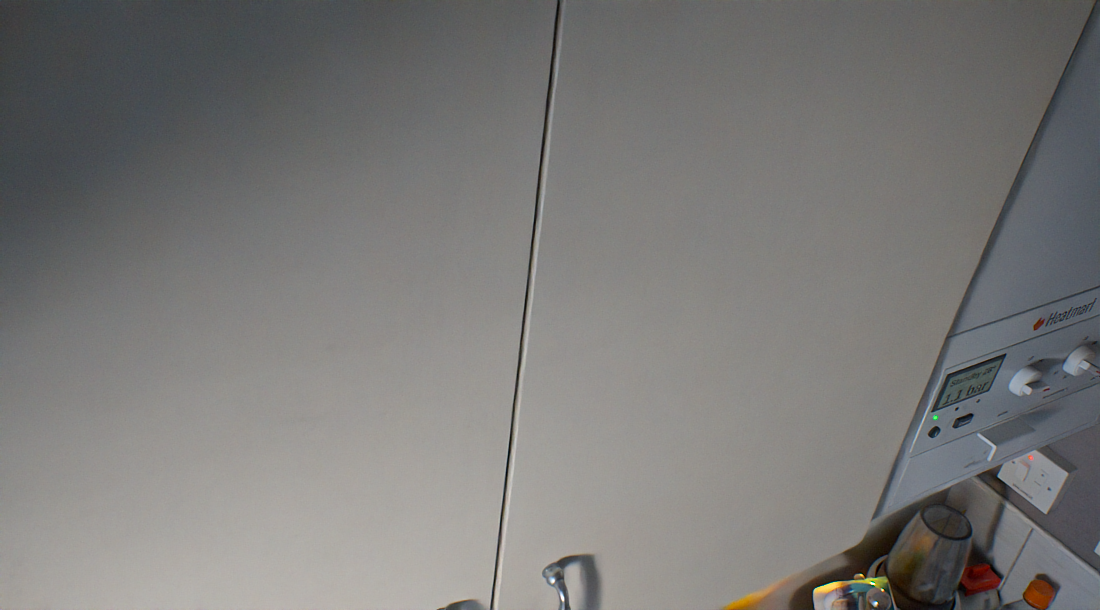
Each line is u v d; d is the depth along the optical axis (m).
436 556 0.773
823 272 0.839
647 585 0.974
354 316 0.601
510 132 0.587
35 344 0.509
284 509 0.660
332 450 0.653
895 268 0.893
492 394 0.705
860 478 1.090
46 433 0.539
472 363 0.677
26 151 0.457
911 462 1.183
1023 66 0.822
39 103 0.449
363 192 0.557
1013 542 1.651
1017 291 1.080
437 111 0.553
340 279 0.581
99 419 0.551
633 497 0.876
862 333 0.926
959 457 1.245
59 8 0.433
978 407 1.189
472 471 0.740
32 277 0.489
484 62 0.552
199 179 0.504
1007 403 1.224
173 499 0.607
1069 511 1.562
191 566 0.645
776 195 0.750
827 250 0.824
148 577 0.631
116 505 0.588
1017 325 1.125
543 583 0.875
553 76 0.585
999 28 0.779
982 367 1.131
